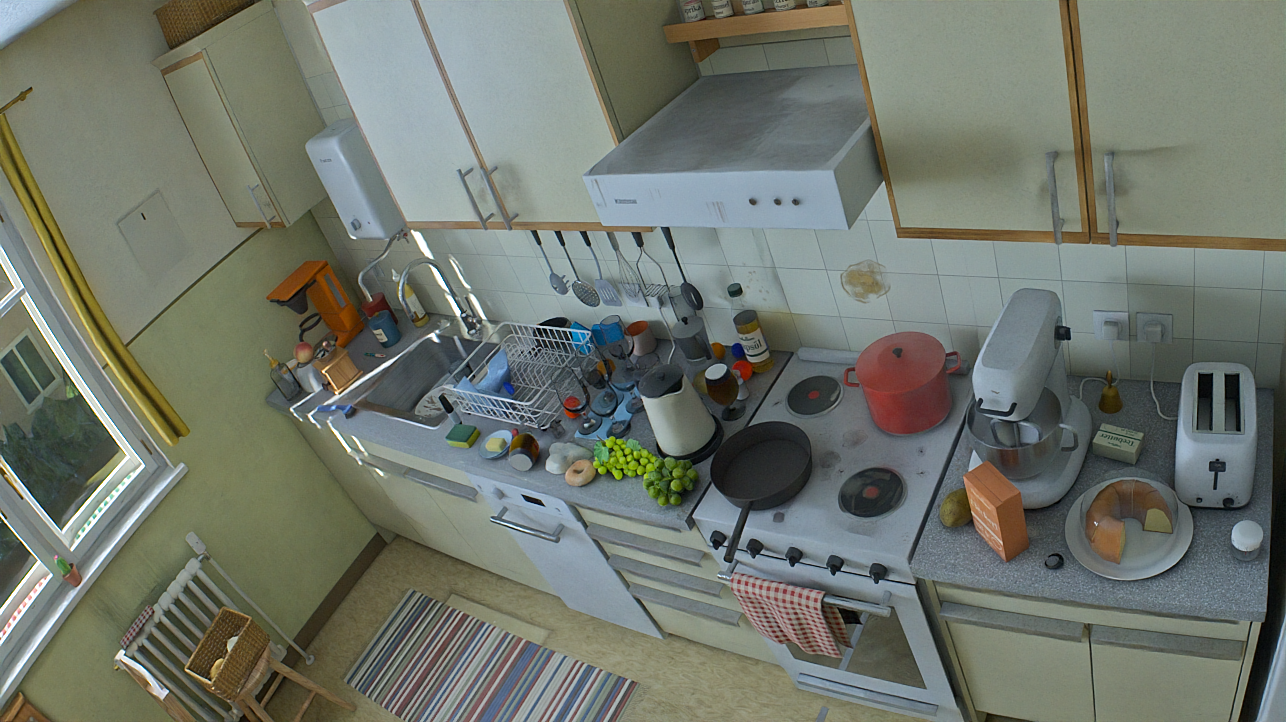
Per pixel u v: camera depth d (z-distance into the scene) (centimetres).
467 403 234.5
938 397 193.4
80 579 171.1
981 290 197.0
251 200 227.4
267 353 242.1
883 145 141.4
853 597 183.6
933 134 137.2
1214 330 183.7
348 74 173.0
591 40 148.8
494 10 148.0
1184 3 111.7
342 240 279.1
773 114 154.4
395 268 276.2
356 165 220.3
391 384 256.5
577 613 272.6
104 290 190.5
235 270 243.6
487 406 219.3
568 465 203.7
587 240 220.4
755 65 177.6
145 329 206.8
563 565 237.6
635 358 239.9
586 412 222.4
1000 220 143.6
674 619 235.9
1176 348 190.0
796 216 138.3
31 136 158.4
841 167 132.7
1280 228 128.0
